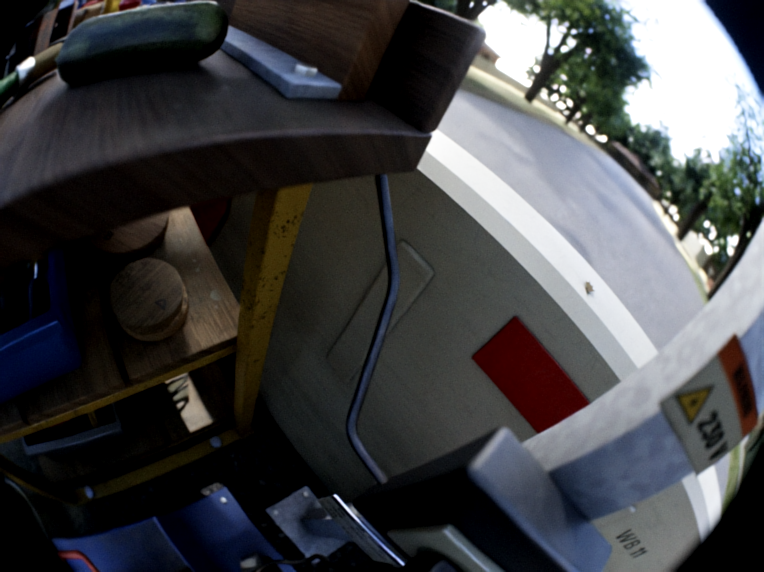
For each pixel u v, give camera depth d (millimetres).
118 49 119
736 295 72
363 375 265
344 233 540
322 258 592
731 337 60
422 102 207
